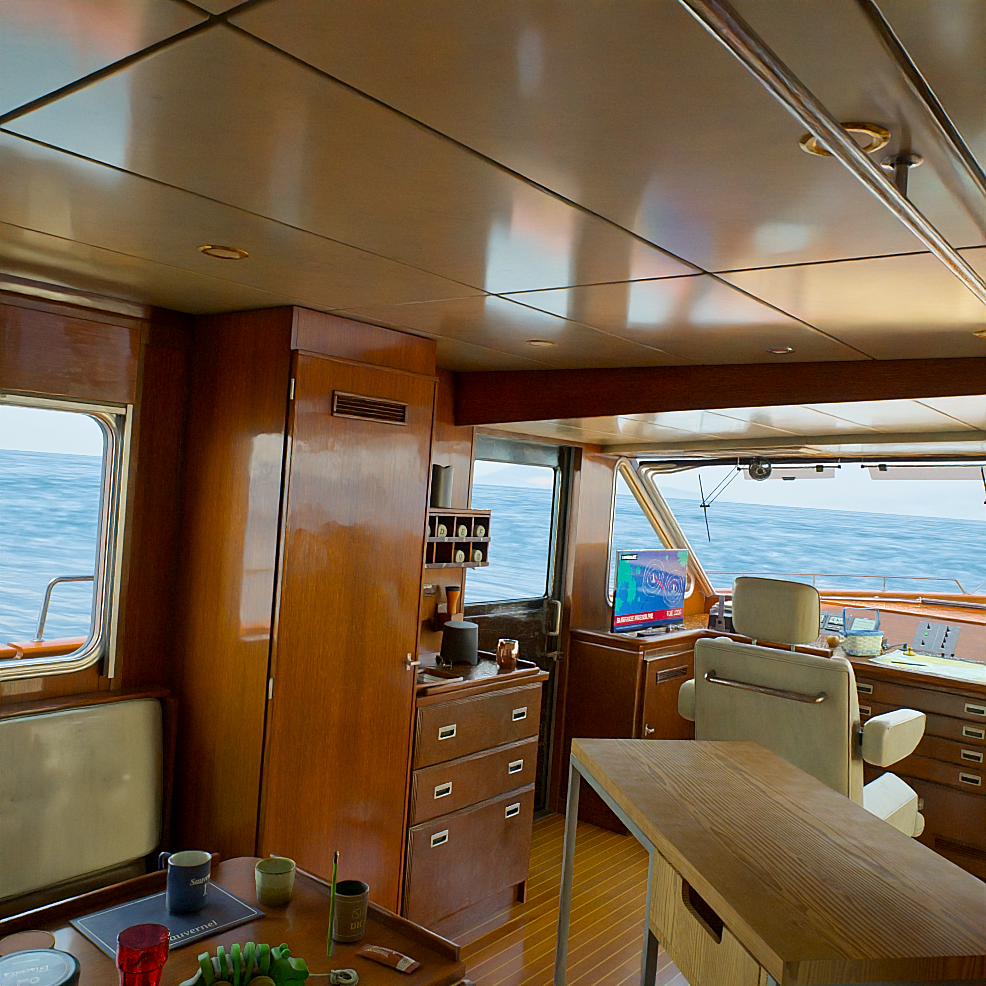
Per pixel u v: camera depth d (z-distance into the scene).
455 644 3.468
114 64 1.058
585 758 2.123
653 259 1.717
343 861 2.689
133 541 2.645
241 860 2.002
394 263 1.900
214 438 2.658
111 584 2.582
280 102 1.109
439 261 1.854
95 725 2.454
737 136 1.111
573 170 1.271
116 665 2.623
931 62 0.896
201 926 1.694
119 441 2.586
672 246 1.618
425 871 2.982
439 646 3.721
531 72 0.980
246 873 1.940
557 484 4.462
